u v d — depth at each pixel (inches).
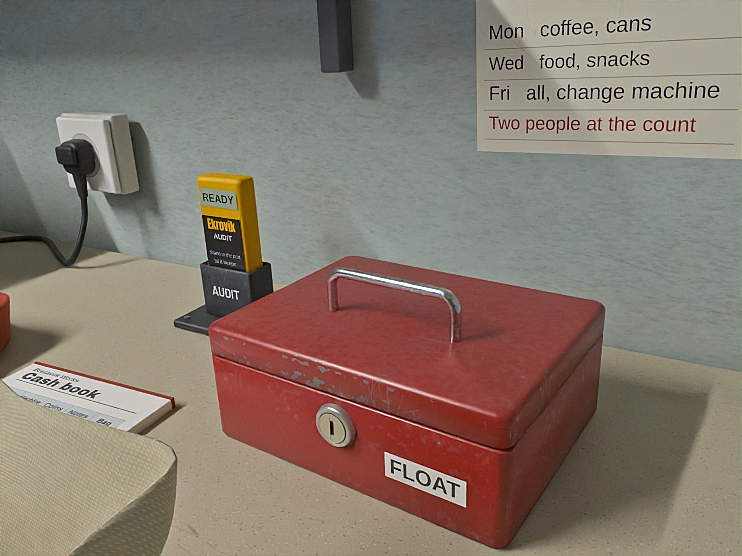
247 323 16.69
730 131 18.28
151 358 22.25
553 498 14.98
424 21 21.74
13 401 8.36
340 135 24.82
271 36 24.95
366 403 14.28
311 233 27.06
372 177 24.71
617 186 20.34
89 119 29.21
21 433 8.16
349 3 22.31
